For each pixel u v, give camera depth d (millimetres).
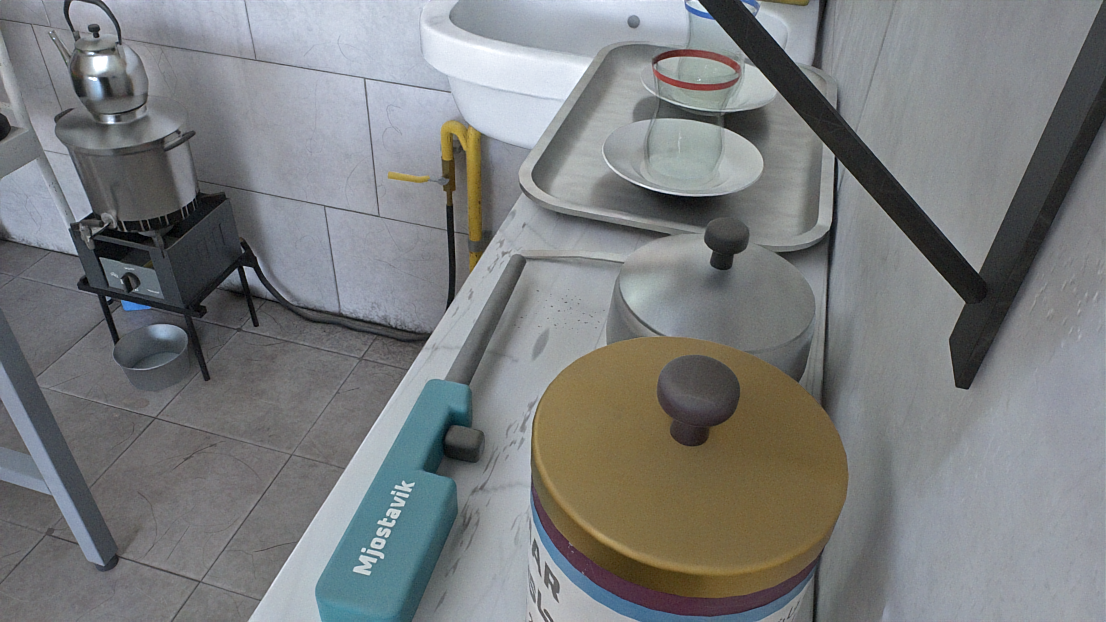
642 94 667
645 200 535
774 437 230
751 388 246
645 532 204
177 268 1501
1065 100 155
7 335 1028
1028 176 167
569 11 1160
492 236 1586
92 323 1792
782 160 586
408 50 1399
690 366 219
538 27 1176
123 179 1404
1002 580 149
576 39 1179
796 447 228
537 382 398
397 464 326
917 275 266
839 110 636
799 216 524
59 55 1625
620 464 220
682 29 1131
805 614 306
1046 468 141
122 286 1568
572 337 426
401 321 1798
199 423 1574
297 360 1724
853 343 357
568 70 909
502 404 386
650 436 228
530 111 979
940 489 196
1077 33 171
